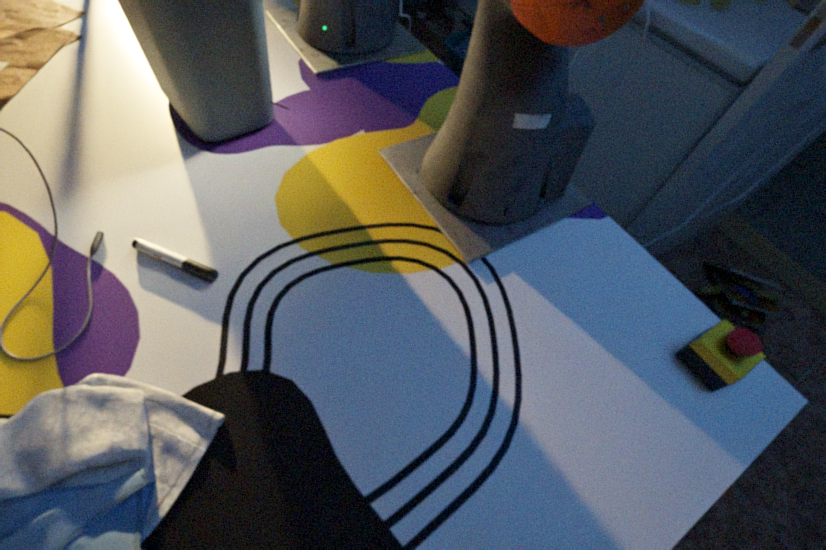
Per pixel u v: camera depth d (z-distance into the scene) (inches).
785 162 62.46
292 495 17.51
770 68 33.53
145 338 20.61
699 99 48.03
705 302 66.05
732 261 71.99
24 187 25.02
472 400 20.77
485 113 22.75
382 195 28.14
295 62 36.07
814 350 63.18
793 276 71.43
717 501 48.97
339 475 18.15
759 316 64.10
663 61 49.79
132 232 24.09
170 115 30.26
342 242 25.47
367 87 35.18
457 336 22.71
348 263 24.63
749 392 22.84
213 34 23.14
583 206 29.35
